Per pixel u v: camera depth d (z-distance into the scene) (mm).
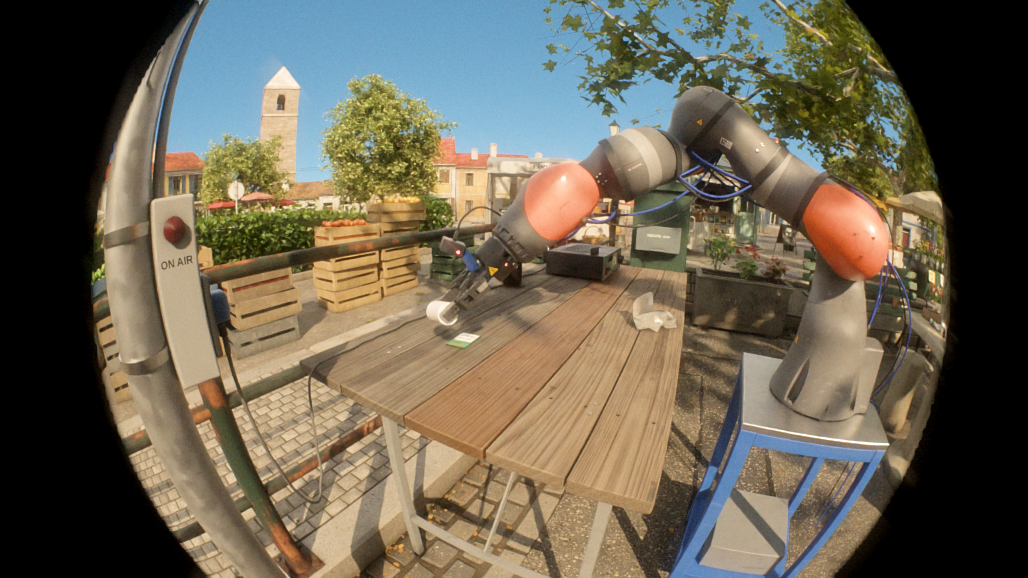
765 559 572
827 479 995
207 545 516
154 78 132
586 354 694
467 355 676
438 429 445
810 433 476
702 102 594
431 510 1082
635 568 833
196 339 236
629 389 558
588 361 663
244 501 530
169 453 194
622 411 495
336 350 658
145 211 182
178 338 217
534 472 382
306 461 717
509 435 441
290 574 588
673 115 671
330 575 666
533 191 607
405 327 806
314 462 727
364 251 837
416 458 1199
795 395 579
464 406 504
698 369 2175
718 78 2825
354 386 532
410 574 801
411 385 553
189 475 211
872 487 780
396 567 817
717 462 900
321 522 825
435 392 539
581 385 574
